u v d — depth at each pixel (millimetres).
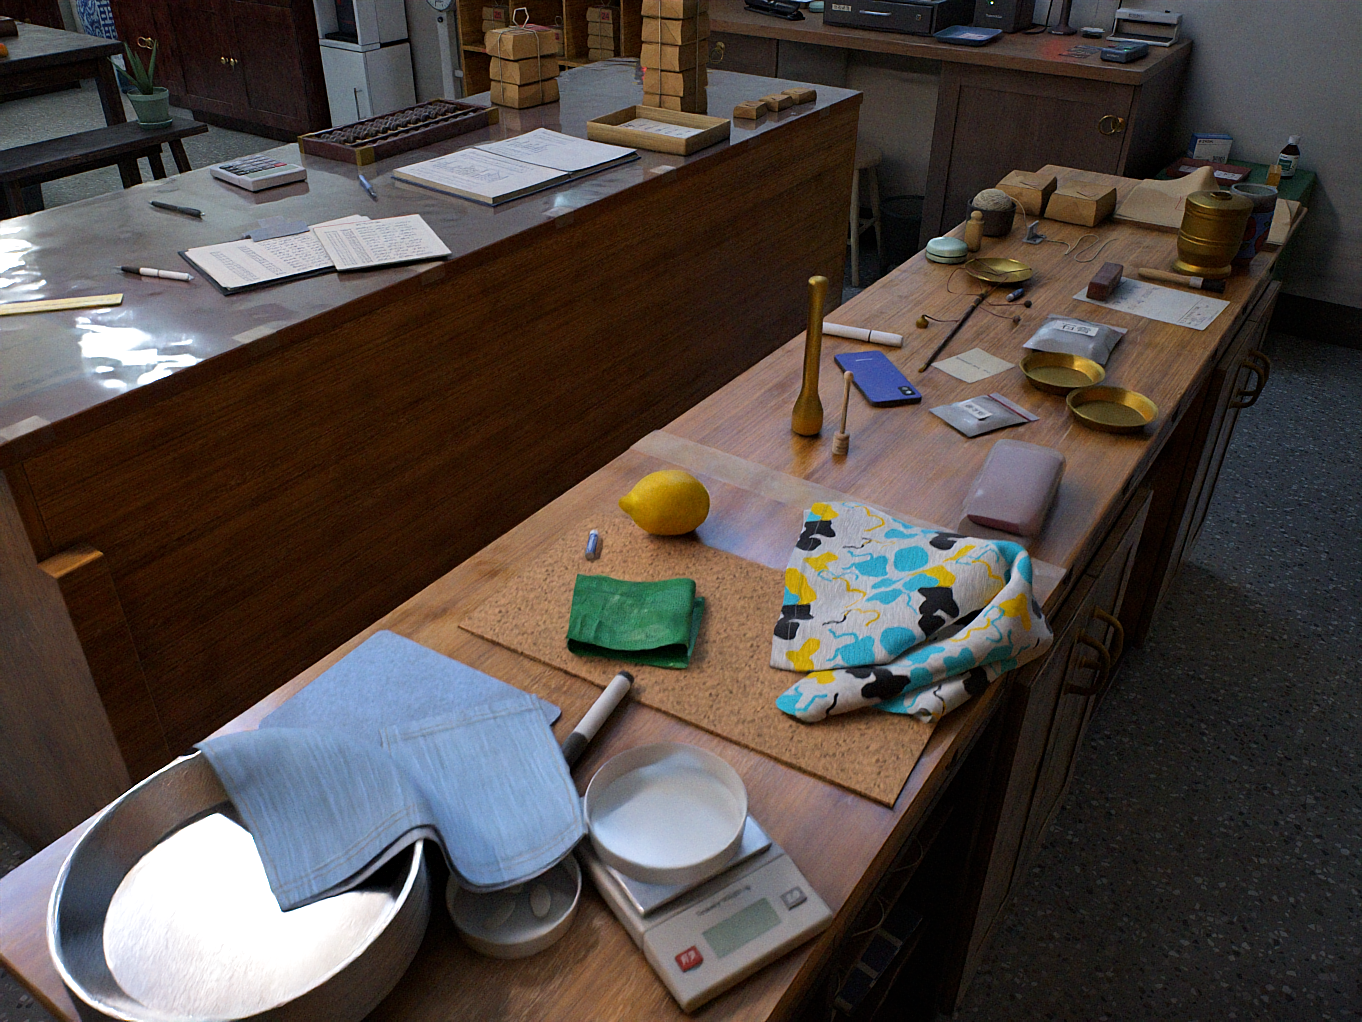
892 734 975
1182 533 2271
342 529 1678
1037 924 1832
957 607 1043
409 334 1665
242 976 713
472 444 1867
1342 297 3698
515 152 2140
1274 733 2208
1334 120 3490
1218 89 3634
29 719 1595
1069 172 2441
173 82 6354
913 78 4194
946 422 1467
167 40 6226
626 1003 761
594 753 959
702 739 974
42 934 804
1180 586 2616
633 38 4485
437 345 1723
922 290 1857
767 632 1092
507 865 827
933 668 995
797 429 1426
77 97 6682
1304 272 3730
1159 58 3353
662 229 2135
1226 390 2092
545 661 1054
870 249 4536
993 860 1446
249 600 1570
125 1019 653
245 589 1557
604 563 1188
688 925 785
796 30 3739
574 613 1076
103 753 1467
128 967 718
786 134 2412
